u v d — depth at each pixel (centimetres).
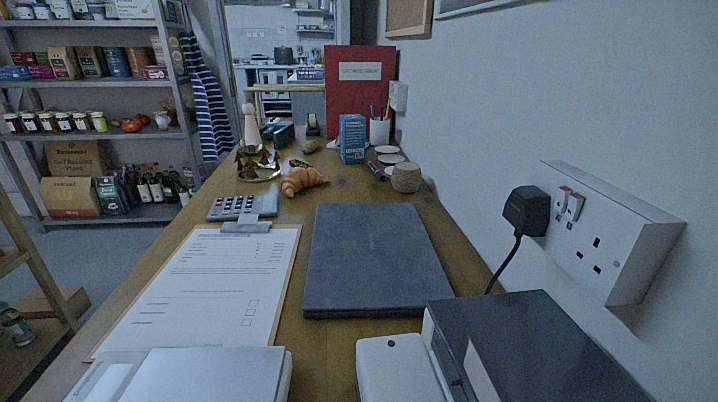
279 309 44.8
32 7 176.2
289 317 43.9
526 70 42.9
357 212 67.1
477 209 58.6
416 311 43.6
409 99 103.5
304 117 347.4
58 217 226.3
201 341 39.7
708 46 22.3
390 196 79.0
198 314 43.7
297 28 559.4
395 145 118.7
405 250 54.8
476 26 56.5
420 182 81.4
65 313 140.1
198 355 33.7
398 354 30.3
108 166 239.9
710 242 22.6
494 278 41.5
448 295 45.0
